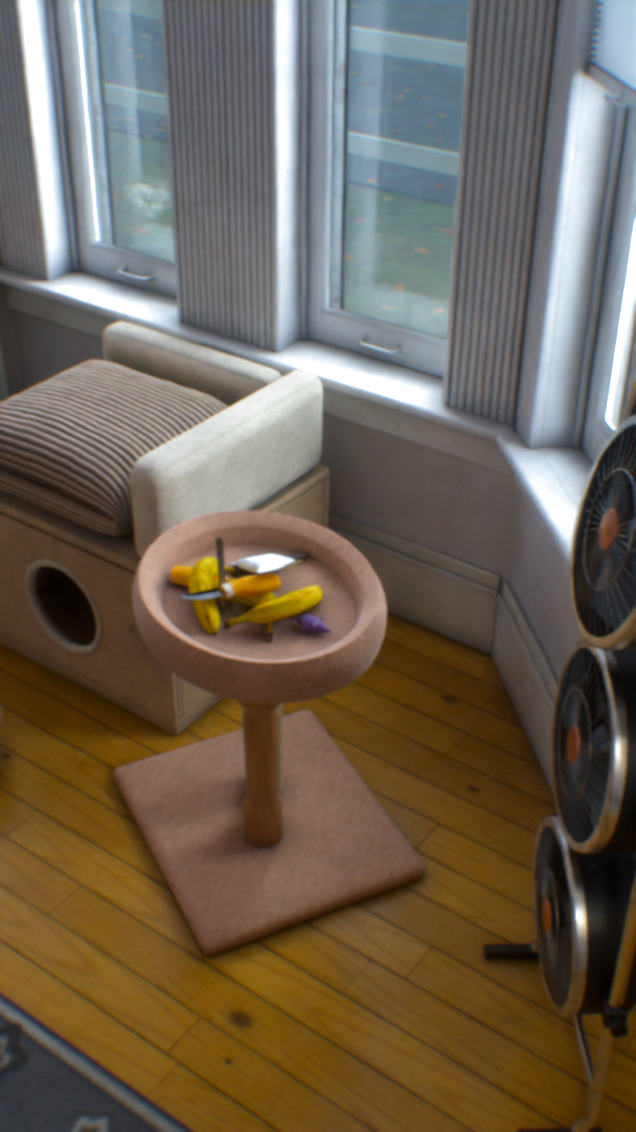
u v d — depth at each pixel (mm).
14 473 2477
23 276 3119
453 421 2496
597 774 1622
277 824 2237
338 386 2632
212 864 2219
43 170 2966
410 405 2546
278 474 2527
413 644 2804
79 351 3172
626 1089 1890
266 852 2243
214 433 2348
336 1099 1873
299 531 2185
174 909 2172
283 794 2365
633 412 1540
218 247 2714
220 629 2008
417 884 2222
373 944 2112
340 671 1891
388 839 2272
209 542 2193
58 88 2906
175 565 2145
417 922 2152
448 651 2783
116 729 2560
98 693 2642
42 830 2325
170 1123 1830
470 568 2706
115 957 2086
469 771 2464
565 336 2275
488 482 2590
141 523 2301
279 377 2607
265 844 2246
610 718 1510
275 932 2132
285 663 1859
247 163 2570
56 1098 1863
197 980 2049
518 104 2170
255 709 2070
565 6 2018
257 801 2201
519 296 2329
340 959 2086
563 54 2041
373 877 2197
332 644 1975
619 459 1543
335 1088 1888
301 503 2636
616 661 1556
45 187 2988
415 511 2743
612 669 1540
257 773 2163
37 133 2909
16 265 3138
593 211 2154
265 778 2171
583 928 1668
